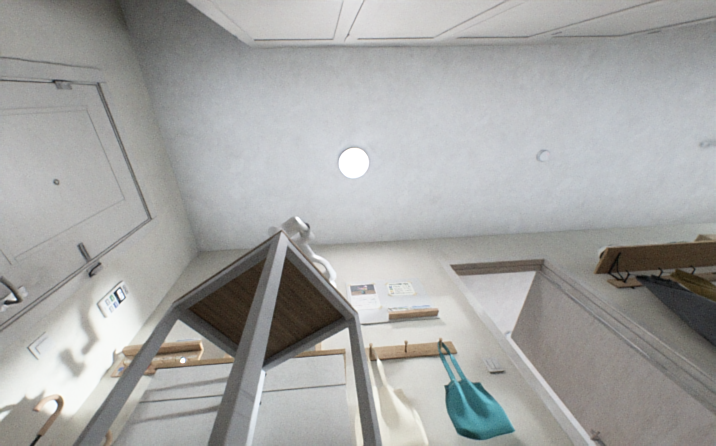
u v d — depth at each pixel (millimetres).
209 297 885
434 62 2099
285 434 907
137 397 1395
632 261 2209
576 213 2853
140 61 1952
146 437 907
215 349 1651
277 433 910
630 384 1755
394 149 2390
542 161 2526
